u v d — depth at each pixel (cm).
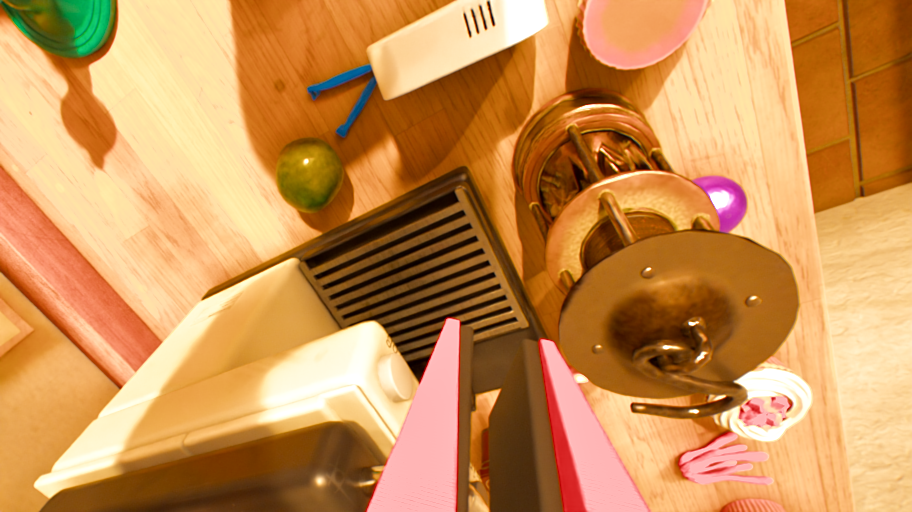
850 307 87.7
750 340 16.6
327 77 34.5
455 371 5.1
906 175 103.2
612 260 16.2
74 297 48.0
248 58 35.1
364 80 34.1
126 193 44.6
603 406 45.8
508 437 5.6
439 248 34.9
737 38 28.0
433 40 24.9
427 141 35.5
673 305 16.0
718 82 29.4
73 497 24.4
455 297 37.0
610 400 45.2
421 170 36.8
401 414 21.2
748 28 27.6
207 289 49.1
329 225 41.5
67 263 48.5
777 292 15.5
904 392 73.5
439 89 33.3
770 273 15.2
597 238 21.2
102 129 41.3
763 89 29.0
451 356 5.3
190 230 45.3
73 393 49.4
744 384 36.6
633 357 16.7
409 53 25.5
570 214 21.7
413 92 33.8
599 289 16.9
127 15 35.3
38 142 43.6
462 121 34.1
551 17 29.5
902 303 83.4
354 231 36.8
